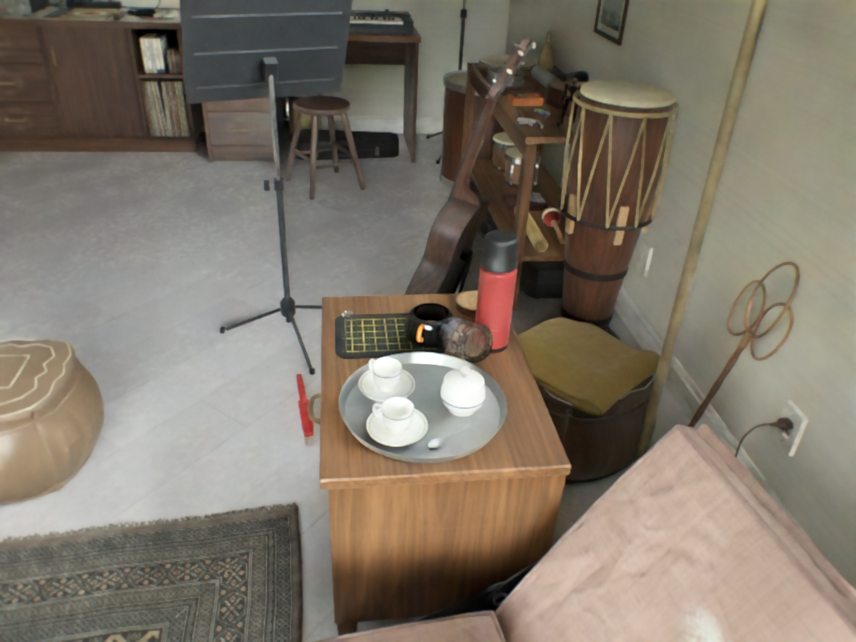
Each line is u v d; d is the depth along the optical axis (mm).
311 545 1738
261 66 2042
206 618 1546
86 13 3840
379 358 1472
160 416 2128
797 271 1692
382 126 4666
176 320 2593
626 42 2662
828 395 1611
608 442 1847
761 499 991
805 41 1655
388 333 1551
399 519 1256
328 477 1169
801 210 1686
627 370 1841
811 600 815
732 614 875
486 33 4453
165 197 3584
